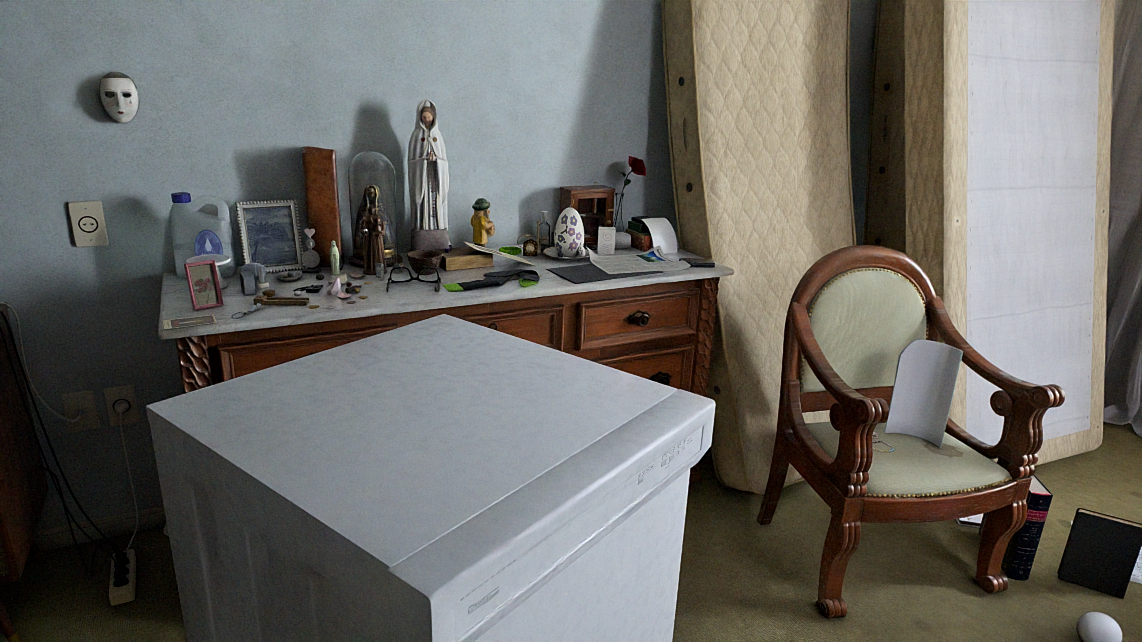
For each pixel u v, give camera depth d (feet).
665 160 8.709
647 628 4.079
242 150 6.618
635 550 3.716
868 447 5.873
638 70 8.177
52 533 6.873
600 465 3.166
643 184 8.673
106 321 6.548
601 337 7.028
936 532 7.660
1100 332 9.073
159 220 6.490
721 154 7.774
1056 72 8.368
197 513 3.491
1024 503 6.474
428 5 6.955
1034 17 8.128
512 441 3.337
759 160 8.022
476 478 3.024
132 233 6.426
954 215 7.874
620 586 3.673
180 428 3.349
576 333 6.908
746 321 7.913
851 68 9.575
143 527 7.222
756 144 7.983
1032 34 8.158
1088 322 8.966
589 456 3.237
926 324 7.239
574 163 8.174
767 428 7.963
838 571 6.299
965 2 7.680
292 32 6.506
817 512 7.941
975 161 7.943
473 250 7.175
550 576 2.965
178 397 3.652
